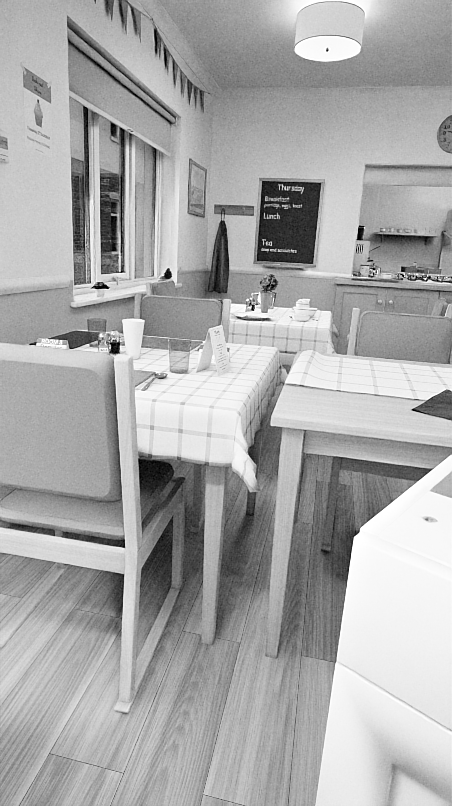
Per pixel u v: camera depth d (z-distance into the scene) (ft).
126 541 3.928
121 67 9.535
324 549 6.526
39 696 4.253
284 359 17.301
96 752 3.812
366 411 4.279
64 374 3.471
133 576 3.988
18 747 3.817
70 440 3.677
